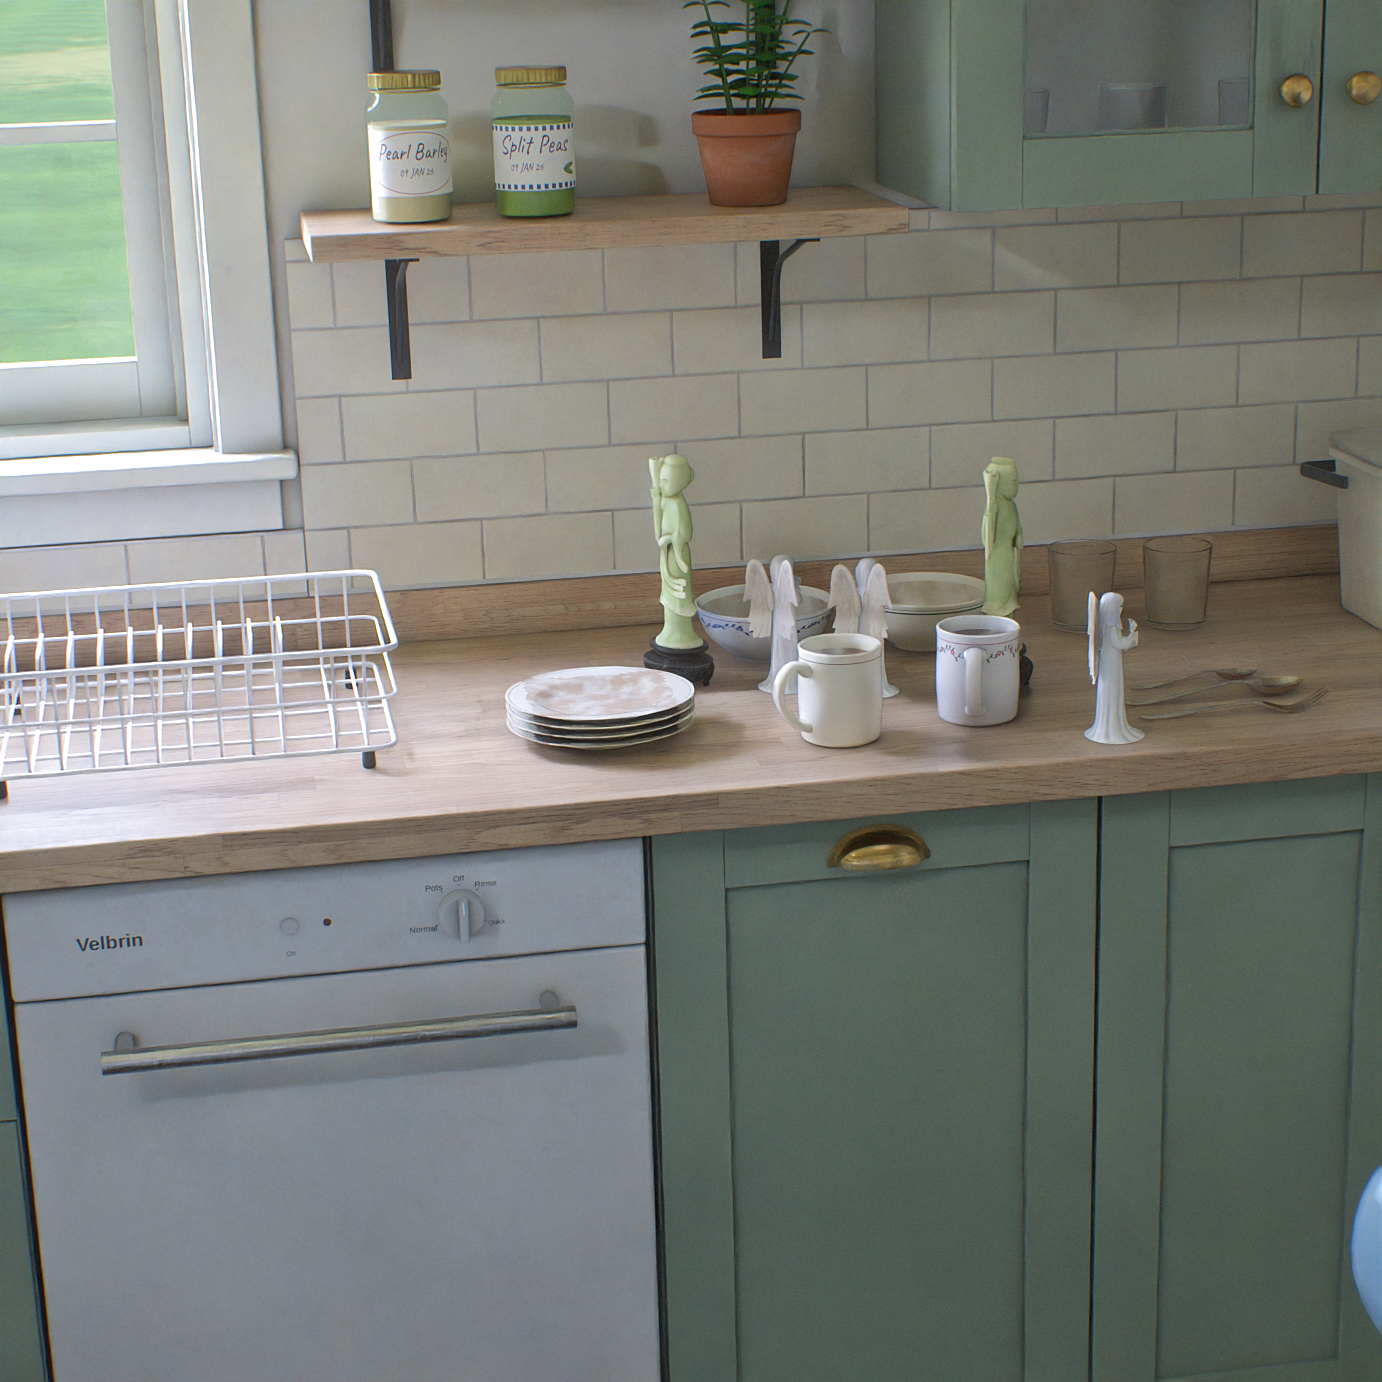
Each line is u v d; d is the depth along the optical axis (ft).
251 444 9.596
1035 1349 9.082
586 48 9.481
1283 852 8.761
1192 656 9.443
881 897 8.536
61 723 8.202
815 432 10.000
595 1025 8.403
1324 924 8.864
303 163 9.409
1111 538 10.327
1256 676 9.183
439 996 8.277
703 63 9.572
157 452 9.650
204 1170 8.292
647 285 9.727
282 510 9.699
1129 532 10.346
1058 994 8.722
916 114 9.176
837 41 9.640
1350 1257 9.216
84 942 8.002
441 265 9.569
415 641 9.903
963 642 8.626
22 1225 8.272
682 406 9.877
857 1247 8.874
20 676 8.128
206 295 9.470
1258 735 8.546
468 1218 8.506
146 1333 8.408
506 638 9.920
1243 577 10.452
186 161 9.428
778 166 9.135
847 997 8.612
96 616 9.158
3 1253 8.286
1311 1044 8.983
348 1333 8.540
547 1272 8.612
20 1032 8.059
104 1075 7.952
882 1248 8.893
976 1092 8.796
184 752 8.676
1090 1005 8.755
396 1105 8.352
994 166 8.790
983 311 9.991
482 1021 8.123
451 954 8.232
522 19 9.412
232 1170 8.310
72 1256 8.290
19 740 8.851
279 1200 8.367
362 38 9.329
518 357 9.712
